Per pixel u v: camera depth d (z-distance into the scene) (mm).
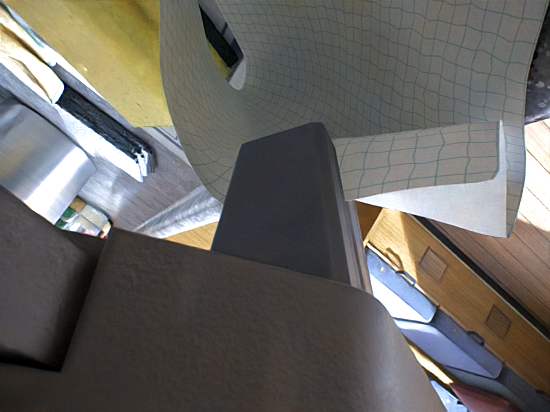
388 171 91
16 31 400
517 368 2306
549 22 109
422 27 138
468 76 128
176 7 136
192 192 516
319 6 176
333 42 182
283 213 85
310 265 75
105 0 194
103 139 453
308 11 182
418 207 153
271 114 222
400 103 156
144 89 212
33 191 625
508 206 156
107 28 193
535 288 2187
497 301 2301
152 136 433
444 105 140
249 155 99
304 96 212
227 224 89
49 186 641
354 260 81
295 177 89
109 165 655
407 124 157
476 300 2250
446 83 136
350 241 83
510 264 2138
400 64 150
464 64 128
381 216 2033
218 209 391
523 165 145
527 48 112
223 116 169
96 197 1018
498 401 2279
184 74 137
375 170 93
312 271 74
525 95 119
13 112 630
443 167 86
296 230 81
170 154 448
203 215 440
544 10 107
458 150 88
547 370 2383
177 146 415
